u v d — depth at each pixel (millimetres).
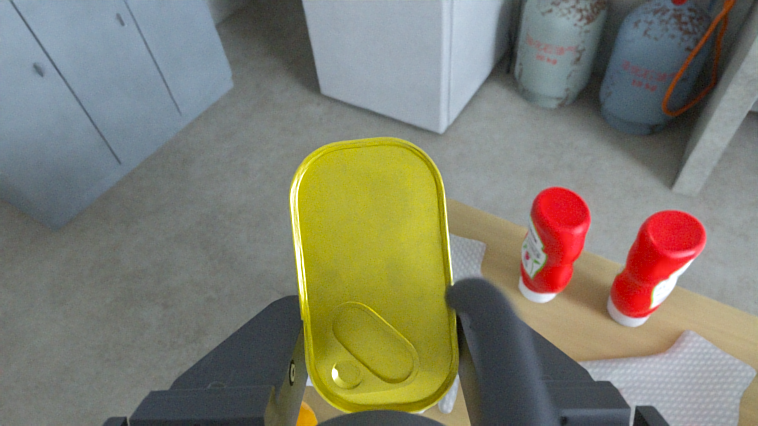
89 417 1318
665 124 1834
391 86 1806
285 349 170
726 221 1563
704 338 570
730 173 1684
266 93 2145
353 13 1664
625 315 570
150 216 1747
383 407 192
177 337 1445
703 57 1582
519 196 1686
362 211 187
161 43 1793
